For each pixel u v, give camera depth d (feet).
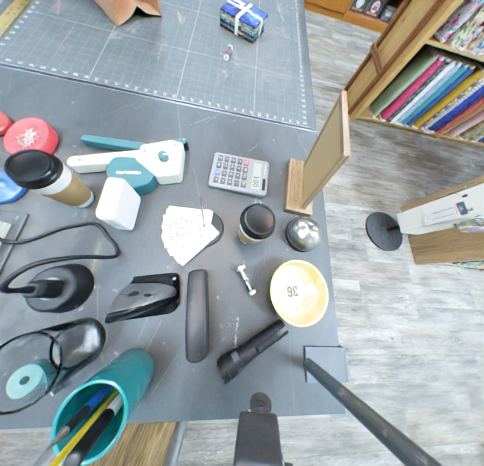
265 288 1.147
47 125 1.152
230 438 3.175
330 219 5.017
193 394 0.916
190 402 0.904
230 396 0.940
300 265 1.151
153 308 0.873
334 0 8.206
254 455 0.343
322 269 1.258
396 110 6.197
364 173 5.816
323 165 1.008
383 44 5.467
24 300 0.914
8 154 1.125
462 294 5.014
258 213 0.918
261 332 1.020
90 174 1.178
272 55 1.938
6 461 2.647
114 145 1.188
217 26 1.926
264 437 0.375
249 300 1.107
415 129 6.758
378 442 3.553
